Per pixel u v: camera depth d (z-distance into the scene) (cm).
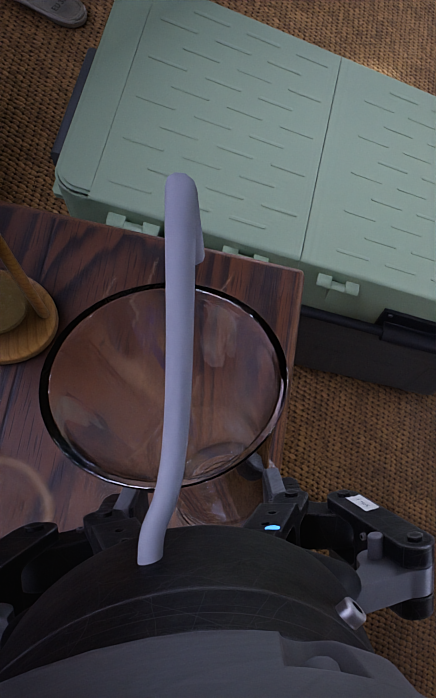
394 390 132.6
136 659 5.8
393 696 6.0
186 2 80.7
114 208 71.9
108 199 71.0
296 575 11.1
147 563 10.2
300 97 84.2
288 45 85.4
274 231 78.2
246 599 9.3
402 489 128.2
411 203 87.5
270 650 6.2
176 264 8.4
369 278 82.1
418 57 156.3
